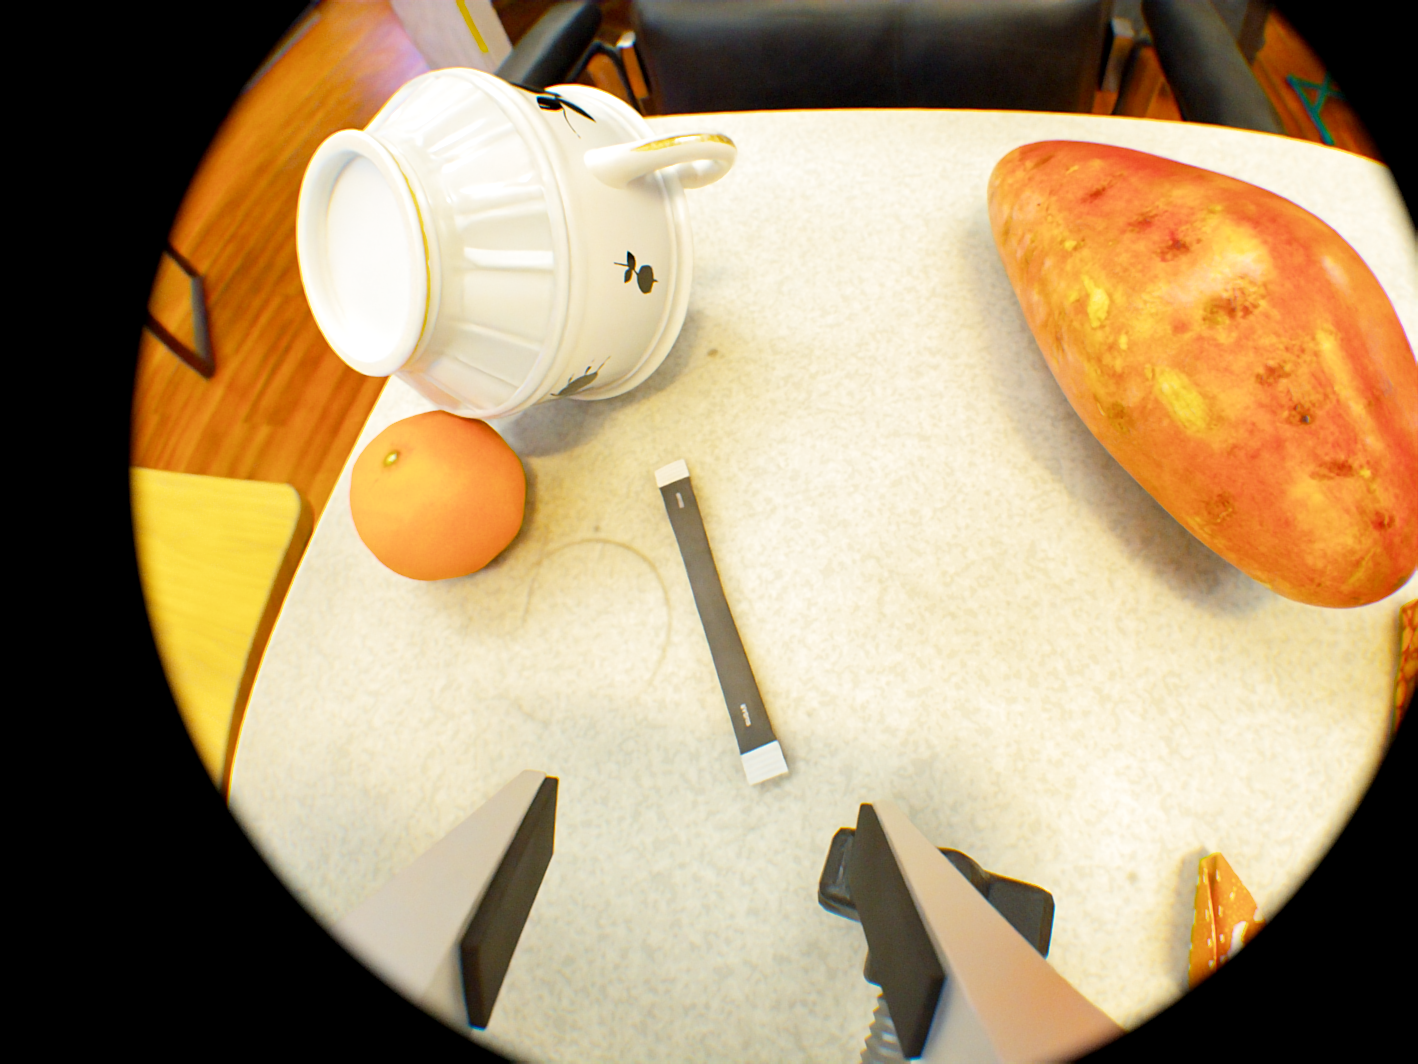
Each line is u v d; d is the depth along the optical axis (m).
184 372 1.443
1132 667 0.165
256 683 0.196
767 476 0.209
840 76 0.565
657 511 0.209
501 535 0.189
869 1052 0.100
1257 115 0.343
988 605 0.179
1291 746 0.147
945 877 0.066
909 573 0.187
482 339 0.152
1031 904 0.108
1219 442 0.129
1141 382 0.140
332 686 0.192
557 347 0.159
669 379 0.235
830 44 0.542
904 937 0.059
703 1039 0.134
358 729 0.184
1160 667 0.164
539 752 0.175
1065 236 0.167
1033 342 0.222
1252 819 0.140
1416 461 0.105
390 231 0.141
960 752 0.161
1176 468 0.142
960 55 0.526
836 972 0.139
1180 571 0.175
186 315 1.583
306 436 1.236
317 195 0.146
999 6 0.488
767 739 0.164
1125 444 0.156
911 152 0.282
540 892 0.156
